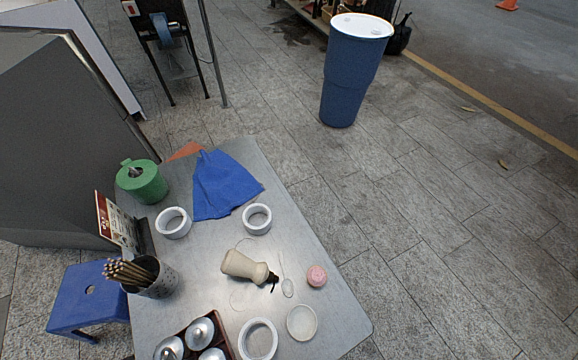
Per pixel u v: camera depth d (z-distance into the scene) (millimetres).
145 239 734
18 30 838
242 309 631
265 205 771
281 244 743
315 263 710
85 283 858
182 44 2159
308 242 749
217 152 967
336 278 685
